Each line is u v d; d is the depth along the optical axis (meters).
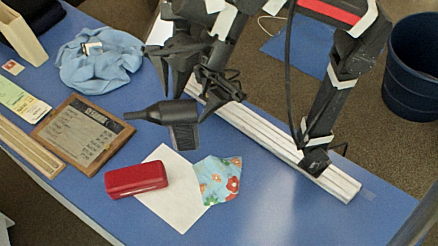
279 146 1.066
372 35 0.628
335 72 0.728
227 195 1.029
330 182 1.012
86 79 1.176
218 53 0.596
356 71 0.695
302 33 2.455
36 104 1.179
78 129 1.122
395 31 2.057
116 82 1.188
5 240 1.878
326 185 1.013
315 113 0.836
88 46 1.191
